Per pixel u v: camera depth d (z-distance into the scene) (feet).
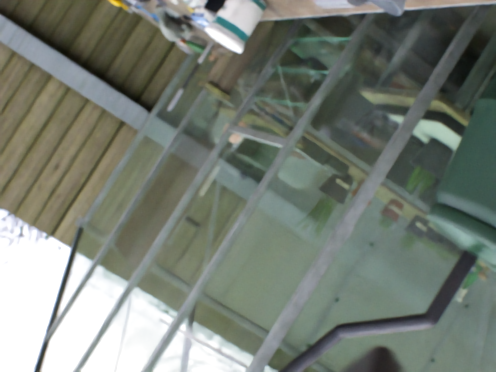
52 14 16.161
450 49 7.698
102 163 16.661
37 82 16.239
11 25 15.786
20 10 16.017
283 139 9.802
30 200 16.432
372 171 7.680
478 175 6.641
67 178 16.542
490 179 6.569
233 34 8.091
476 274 16.747
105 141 16.652
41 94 16.260
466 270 7.032
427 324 7.025
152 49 16.649
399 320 7.146
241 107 11.609
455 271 7.038
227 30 8.080
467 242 6.773
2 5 15.939
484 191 6.571
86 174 16.641
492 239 6.486
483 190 6.577
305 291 7.617
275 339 7.601
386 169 7.667
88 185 16.647
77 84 16.170
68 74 16.113
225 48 10.741
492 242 6.484
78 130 16.502
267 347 7.592
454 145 8.855
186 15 11.907
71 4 16.238
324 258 7.624
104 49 16.445
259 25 10.821
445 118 8.056
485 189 6.570
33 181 16.430
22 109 16.233
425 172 9.187
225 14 8.112
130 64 16.606
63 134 16.462
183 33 12.420
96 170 16.648
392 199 15.329
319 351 7.450
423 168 9.254
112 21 16.447
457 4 5.542
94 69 16.447
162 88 16.787
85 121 16.515
